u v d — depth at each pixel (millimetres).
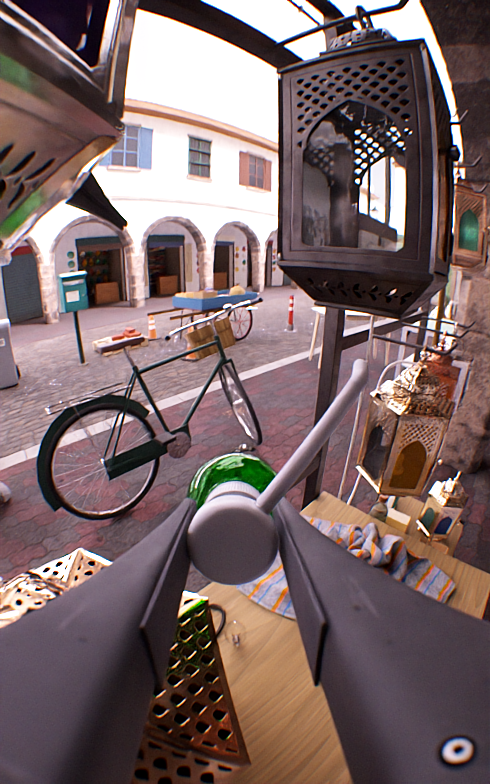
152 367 1611
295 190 238
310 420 2669
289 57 256
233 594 468
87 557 219
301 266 260
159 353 4522
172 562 65
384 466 604
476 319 1582
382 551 496
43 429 2418
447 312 6737
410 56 119
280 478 90
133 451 1569
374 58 137
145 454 1628
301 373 3752
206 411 2816
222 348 1955
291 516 90
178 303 4803
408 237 192
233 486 118
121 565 58
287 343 5060
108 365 4040
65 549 1312
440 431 532
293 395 3154
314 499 702
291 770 182
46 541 1334
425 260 190
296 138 215
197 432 2475
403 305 229
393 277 211
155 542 72
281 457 2173
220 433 2469
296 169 229
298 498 1776
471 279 1530
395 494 613
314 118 196
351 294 257
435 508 1013
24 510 1514
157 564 61
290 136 218
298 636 389
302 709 272
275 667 340
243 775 177
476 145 1071
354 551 480
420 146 155
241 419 2505
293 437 2416
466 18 414
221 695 132
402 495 650
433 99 138
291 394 3181
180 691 122
